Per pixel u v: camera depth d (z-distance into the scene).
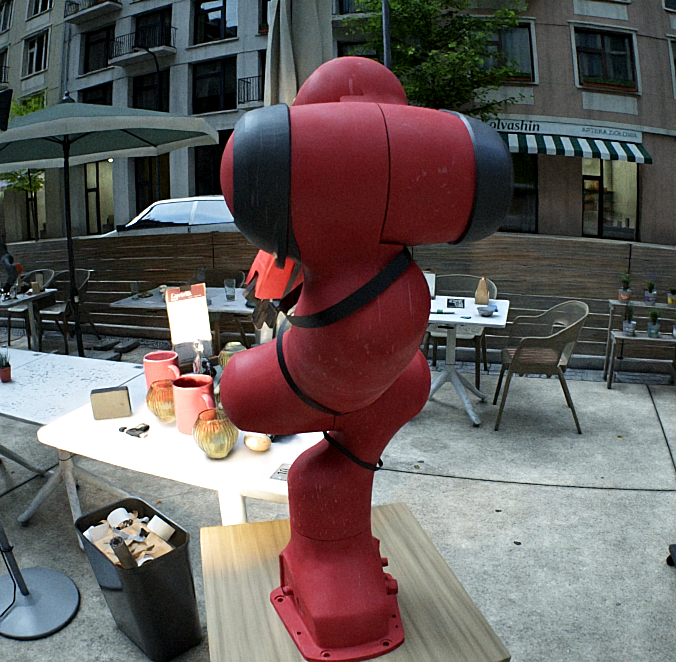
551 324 3.673
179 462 0.903
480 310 3.337
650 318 3.846
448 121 0.363
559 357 3.220
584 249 4.294
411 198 0.354
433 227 0.375
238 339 5.475
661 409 3.568
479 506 2.598
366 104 0.362
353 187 0.345
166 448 0.953
